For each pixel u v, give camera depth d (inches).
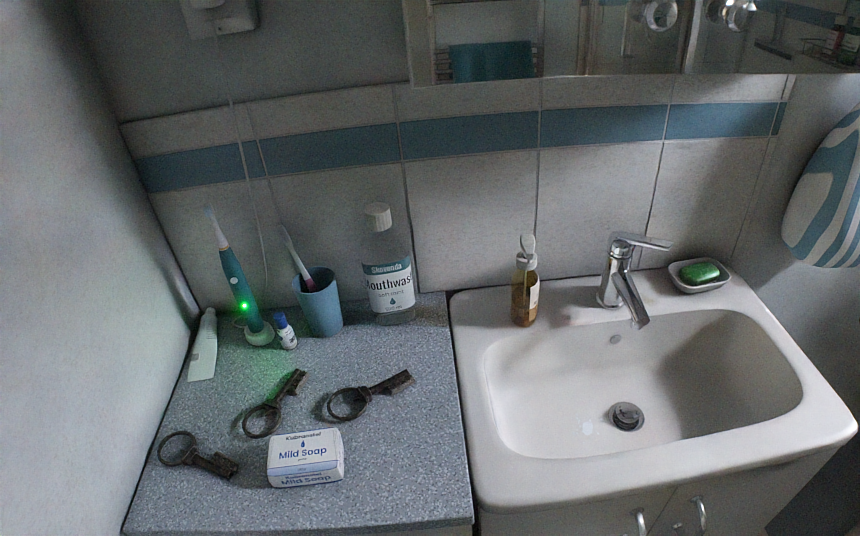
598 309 30.11
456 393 25.74
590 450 27.54
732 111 25.86
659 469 20.99
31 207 17.15
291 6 21.26
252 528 20.00
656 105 25.44
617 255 27.63
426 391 25.98
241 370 27.94
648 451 21.84
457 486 21.35
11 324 15.64
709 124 26.32
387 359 28.05
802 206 28.28
